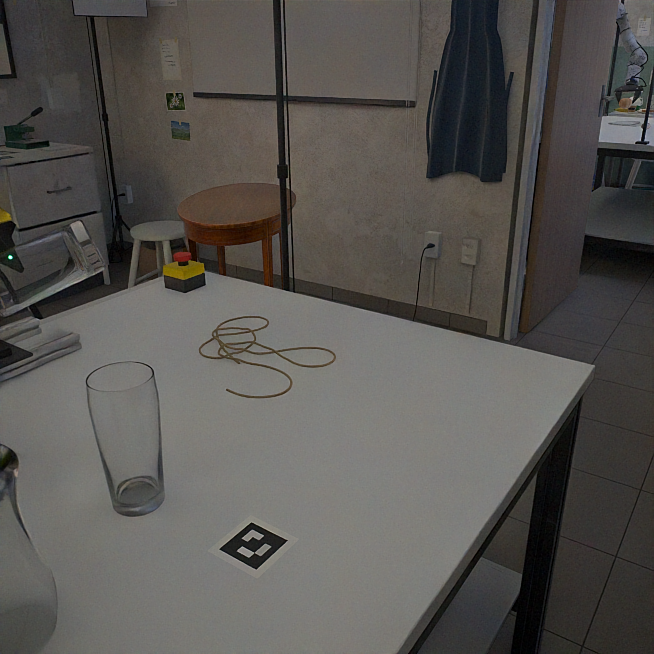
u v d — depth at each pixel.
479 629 1.236
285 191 2.051
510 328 2.988
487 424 0.962
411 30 2.679
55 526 0.763
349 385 1.076
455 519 0.770
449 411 0.997
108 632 0.623
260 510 0.788
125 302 1.436
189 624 0.632
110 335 1.271
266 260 2.315
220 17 3.308
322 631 0.623
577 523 1.856
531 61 2.622
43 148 3.358
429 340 1.238
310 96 3.160
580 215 3.364
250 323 1.321
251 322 1.326
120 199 4.188
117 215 3.916
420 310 3.231
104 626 0.630
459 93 2.746
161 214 4.078
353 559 0.711
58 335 1.198
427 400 1.029
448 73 2.714
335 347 1.212
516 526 1.848
